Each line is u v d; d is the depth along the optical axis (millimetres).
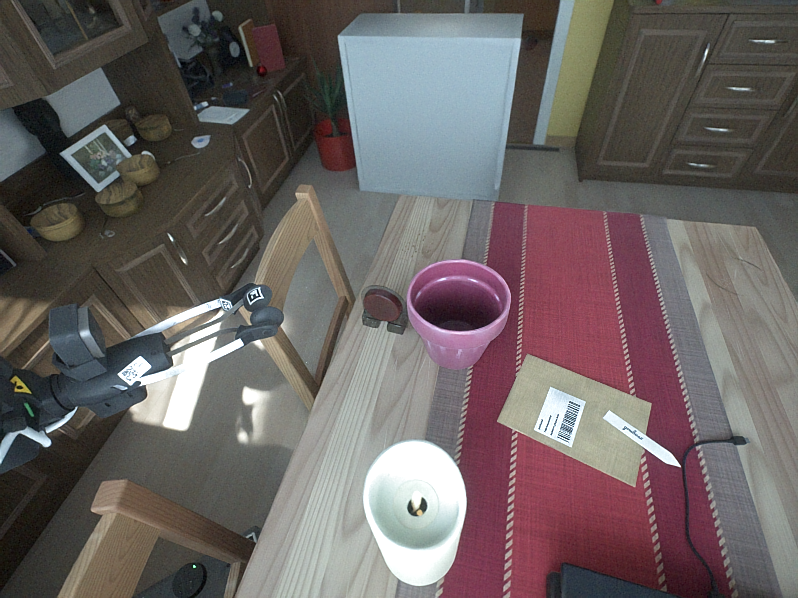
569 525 482
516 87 3160
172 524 501
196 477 1286
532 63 3476
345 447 559
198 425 1404
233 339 1647
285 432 1371
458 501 358
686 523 474
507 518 490
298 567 468
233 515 1206
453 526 344
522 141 2590
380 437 566
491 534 480
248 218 1793
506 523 487
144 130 1682
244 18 2275
